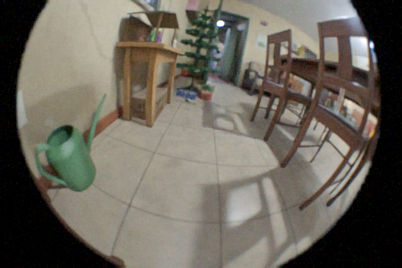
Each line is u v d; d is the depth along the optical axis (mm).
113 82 653
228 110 1376
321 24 255
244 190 420
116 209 217
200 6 2527
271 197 362
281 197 348
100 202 206
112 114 683
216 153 661
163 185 399
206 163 573
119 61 659
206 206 336
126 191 312
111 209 206
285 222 200
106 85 585
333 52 2002
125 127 698
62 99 258
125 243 98
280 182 446
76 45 268
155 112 845
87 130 437
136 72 939
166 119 927
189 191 397
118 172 380
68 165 163
